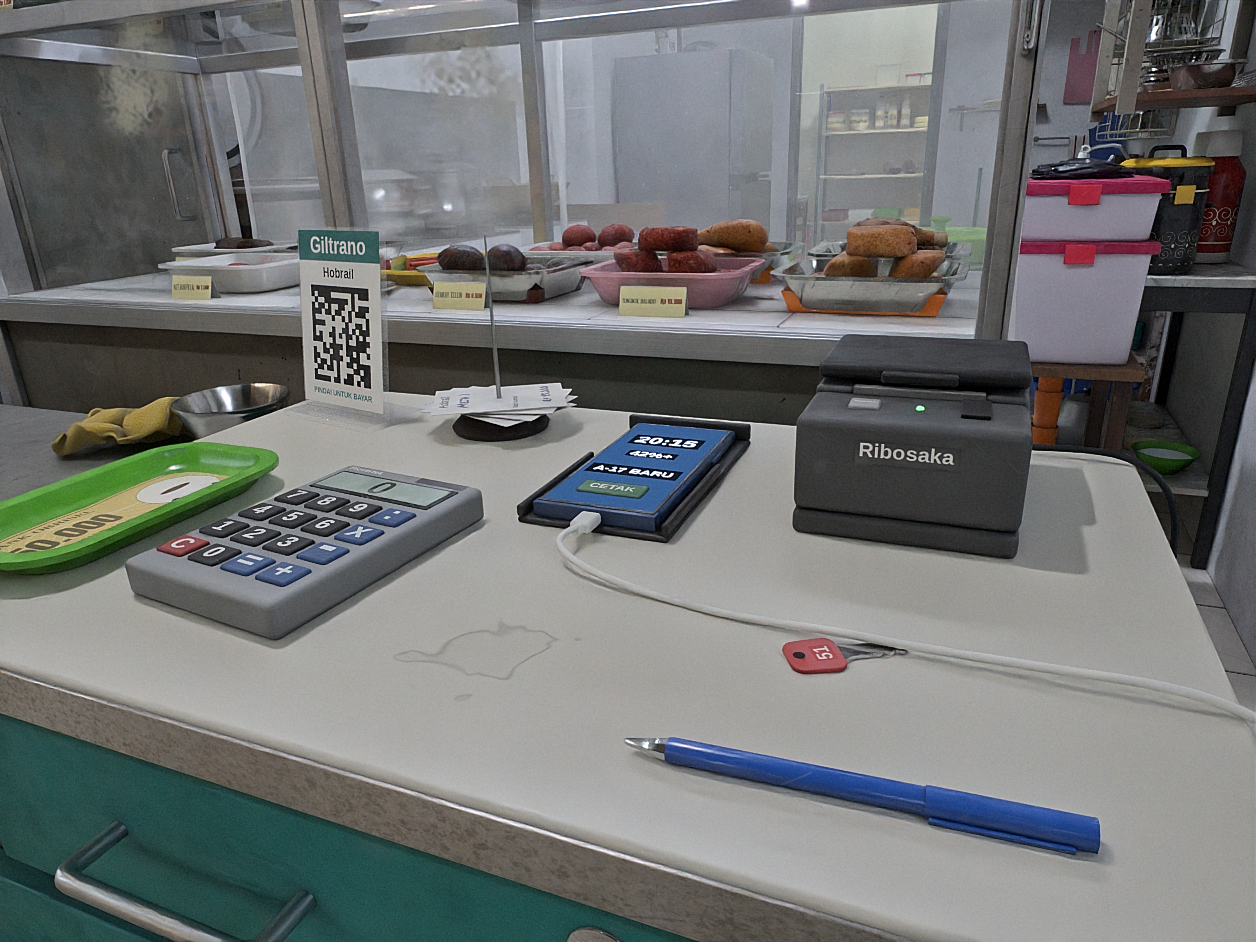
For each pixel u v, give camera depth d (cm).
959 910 22.4
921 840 24.7
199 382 110.5
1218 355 229.9
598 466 52.3
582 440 61.7
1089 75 457.2
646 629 36.4
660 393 85.3
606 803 26.6
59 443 80.3
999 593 38.3
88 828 39.7
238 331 100.0
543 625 37.0
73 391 121.1
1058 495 48.9
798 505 44.8
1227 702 29.4
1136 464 52.6
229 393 82.9
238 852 35.3
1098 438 211.0
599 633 36.2
